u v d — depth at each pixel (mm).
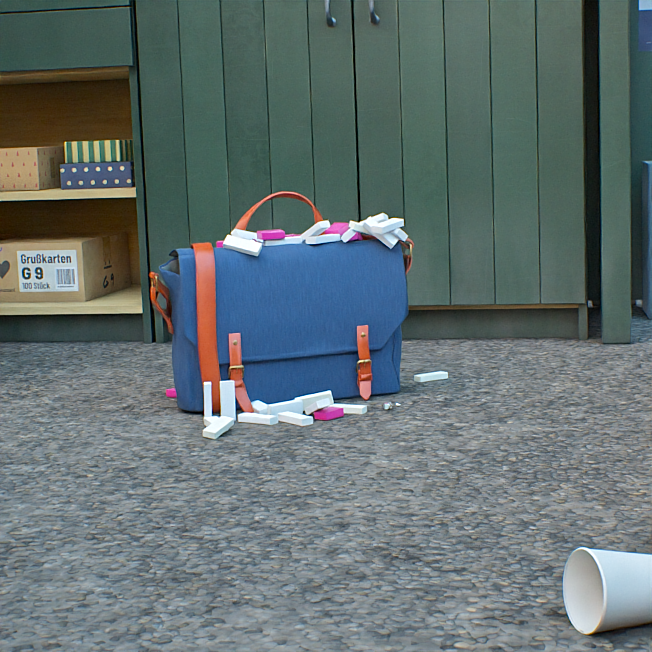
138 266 3577
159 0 2999
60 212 3595
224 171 3027
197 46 2998
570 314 2990
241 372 2328
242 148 3012
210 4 2980
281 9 2952
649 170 3163
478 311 3026
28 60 3075
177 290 2315
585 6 3335
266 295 2335
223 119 3011
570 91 2864
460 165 2928
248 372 2345
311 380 2385
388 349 2425
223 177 3029
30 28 3063
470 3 2876
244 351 2329
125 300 3231
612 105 2814
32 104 3568
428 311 3047
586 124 3374
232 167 3022
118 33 3027
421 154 2941
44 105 3562
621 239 2849
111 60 3039
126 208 3560
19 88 3568
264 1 2957
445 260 2964
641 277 3403
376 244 2413
